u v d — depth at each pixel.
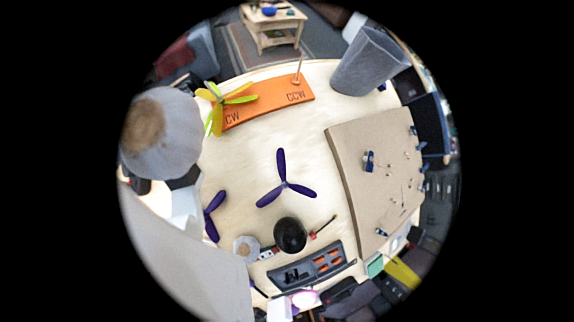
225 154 0.167
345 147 0.175
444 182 0.589
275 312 0.151
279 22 0.571
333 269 0.195
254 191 0.176
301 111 0.181
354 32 0.849
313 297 0.183
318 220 0.193
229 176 0.170
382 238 0.203
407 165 0.205
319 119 0.186
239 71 0.927
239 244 0.143
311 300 0.176
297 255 0.192
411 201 0.216
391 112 0.191
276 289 0.190
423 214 0.932
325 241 0.198
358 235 0.193
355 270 0.219
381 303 0.703
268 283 0.187
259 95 0.160
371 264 0.199
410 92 0.876
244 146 0.171
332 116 0.189
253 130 0.172
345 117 0.193
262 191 0.178
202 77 0.689
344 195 0.198
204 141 0.161
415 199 0.220
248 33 0.888
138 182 0.112
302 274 0.192
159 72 0.356
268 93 0.162
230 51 0.884
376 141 0.185
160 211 0.148
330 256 0.200
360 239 0.191
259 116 0.172
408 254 1.304
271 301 0.187
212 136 0.162
